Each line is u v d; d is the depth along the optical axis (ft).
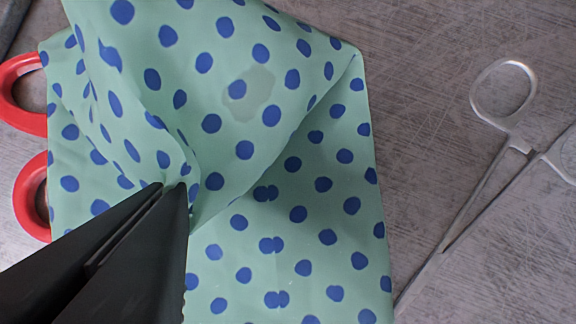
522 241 0.652
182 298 0.381
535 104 0.677
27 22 0.744
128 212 0.400
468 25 0.700
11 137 0.718
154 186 0.478
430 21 0.704
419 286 0.636
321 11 0.717
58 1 0.746
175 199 0.435
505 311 0.640
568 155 0.664
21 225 0.665
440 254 0.641
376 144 0.683
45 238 0.659
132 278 0.280
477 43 0.695
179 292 0.359
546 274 0.644
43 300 0.262
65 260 0.305
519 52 0.689
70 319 0.237
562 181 0.660
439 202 0.666
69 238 0.341
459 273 0.651
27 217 0.666
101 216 0.388
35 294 0.263
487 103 0.682
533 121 0.674
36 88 0.727
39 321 0.255
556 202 0.656
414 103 0.688
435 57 0.696
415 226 0.663
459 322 0.642
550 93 0.678
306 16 0.717
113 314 0.241
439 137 0.679
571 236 0.649
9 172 0.711
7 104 0.691
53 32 0.739
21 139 0.717
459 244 0.644
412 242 0.660
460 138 0.677
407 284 0.653
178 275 0.358
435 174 0.672
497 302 0.642
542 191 0.660
